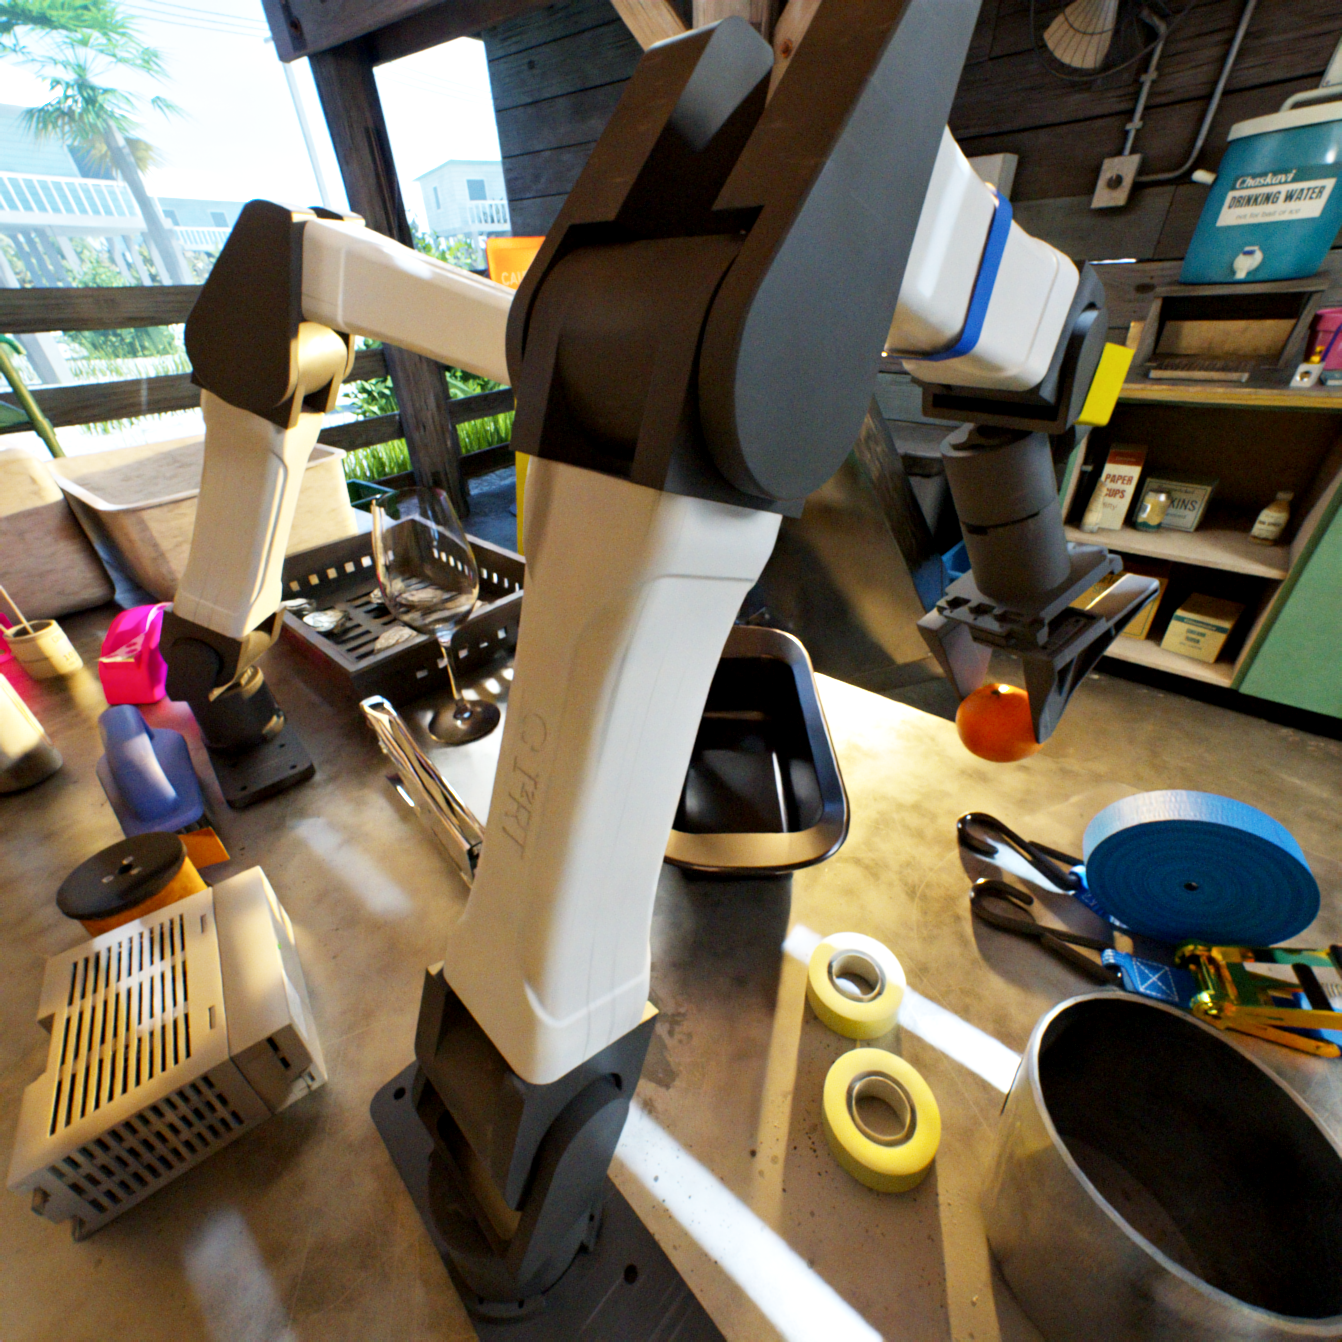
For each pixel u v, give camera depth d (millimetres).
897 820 508
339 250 381
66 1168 293
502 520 3621
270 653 769
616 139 186
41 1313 295
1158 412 2150
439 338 410
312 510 961
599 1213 294
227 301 385
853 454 1482
